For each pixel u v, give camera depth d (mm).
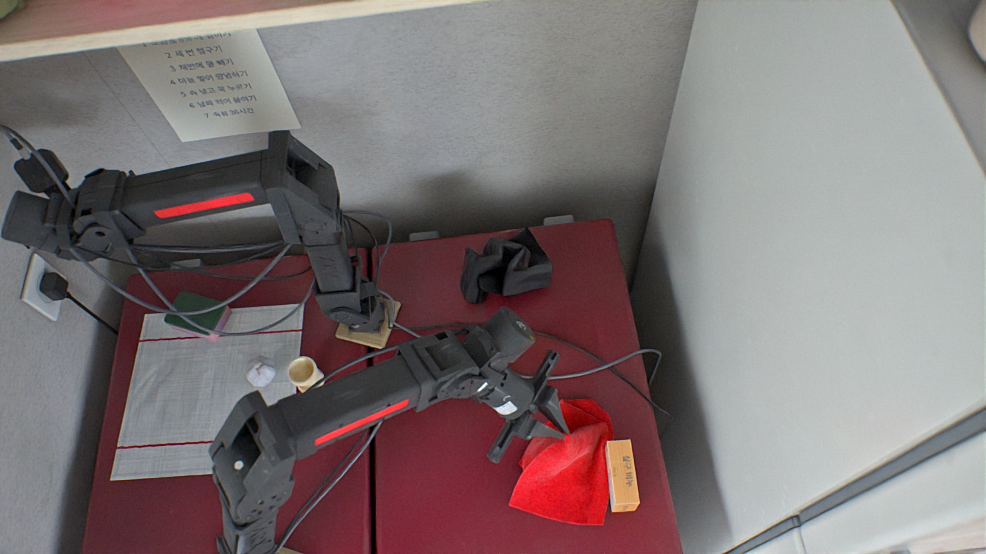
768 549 927
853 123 585
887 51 524
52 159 899
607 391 1147
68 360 1189
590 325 1204
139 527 1085
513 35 1037
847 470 670
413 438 1128
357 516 1075
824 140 640
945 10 503
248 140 1178
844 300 638
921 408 534
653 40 1074
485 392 915
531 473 1044
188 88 1062
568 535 1044
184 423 1161
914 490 558
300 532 1068
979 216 444
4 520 997
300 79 1071
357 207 1379
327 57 1038
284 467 695
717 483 1136
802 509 810
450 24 1008
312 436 716
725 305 989
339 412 744
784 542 865
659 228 1337
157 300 1279
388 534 1060
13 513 1017
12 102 1049
